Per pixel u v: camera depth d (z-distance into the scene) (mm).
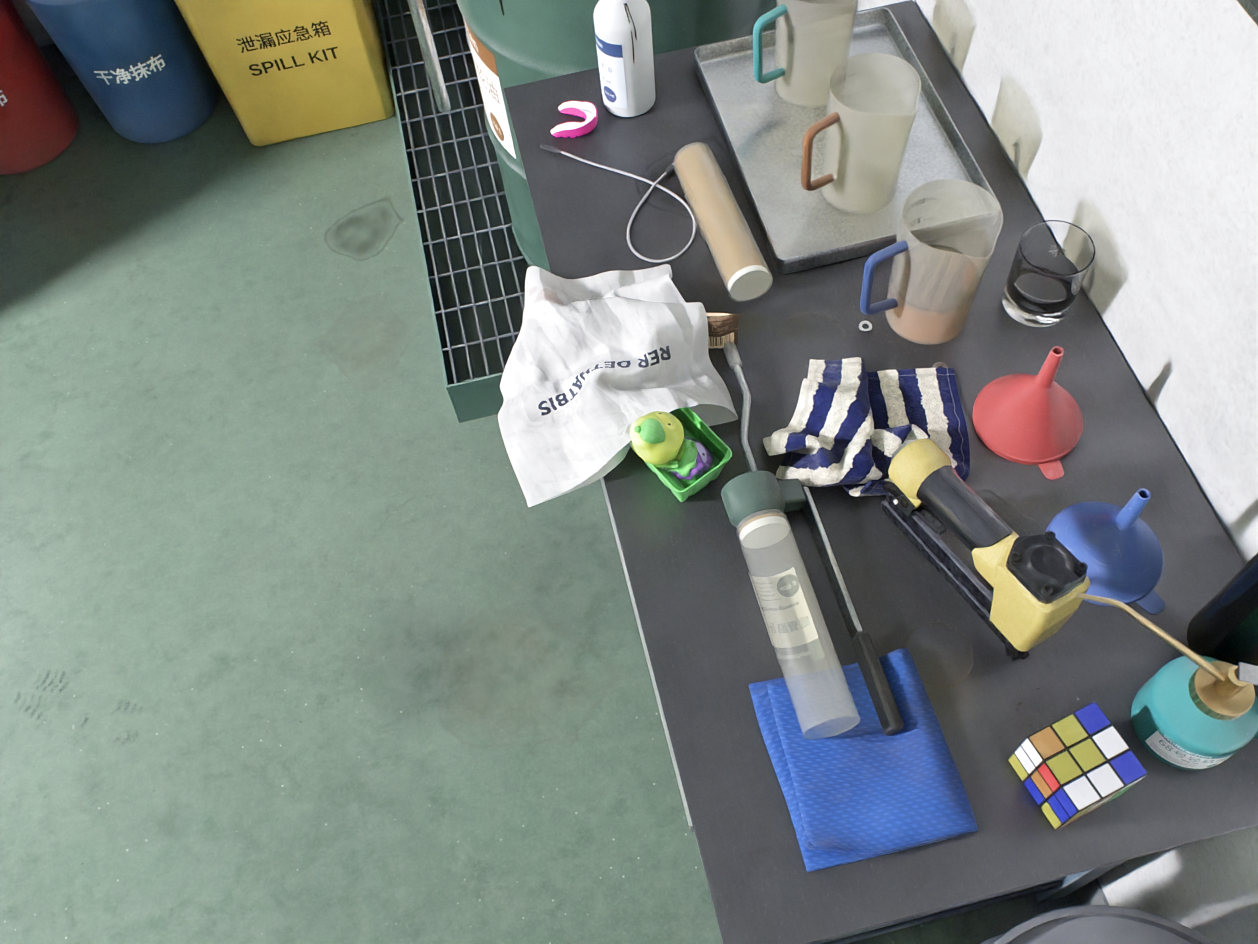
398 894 1787
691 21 1651
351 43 2523
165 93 2641
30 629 2083
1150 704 954
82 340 2440
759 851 965
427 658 1994
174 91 2654
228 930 1778
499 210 2373
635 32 1336
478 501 2154
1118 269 1177
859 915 933
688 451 1109
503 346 2337
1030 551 901
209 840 1855
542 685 1951
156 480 2235
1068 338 1219
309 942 1760
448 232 2517
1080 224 1233
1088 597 844
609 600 2026
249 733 1946
